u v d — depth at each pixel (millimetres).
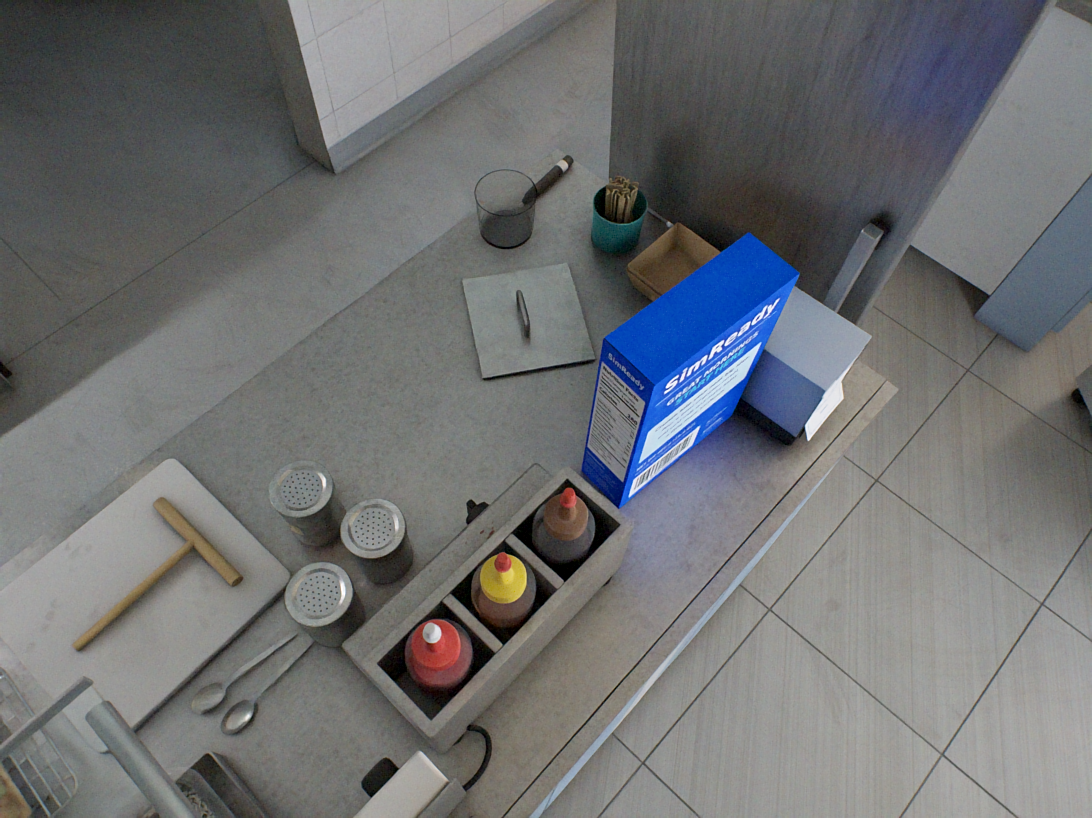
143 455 2059
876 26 798
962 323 2335
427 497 1065
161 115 2610
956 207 2156
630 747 1777
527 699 952
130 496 1037
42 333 2216
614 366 834
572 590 861
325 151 2453
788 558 1990
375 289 1216
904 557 2002
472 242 1264
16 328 2221
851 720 1820
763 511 1072
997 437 2167
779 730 1805
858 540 2018
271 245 2382
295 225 2419
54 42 2752
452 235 1269
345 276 2339
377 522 939
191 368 2181
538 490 972
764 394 1071
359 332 1180
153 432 2089
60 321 2236
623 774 1752
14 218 2397
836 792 1750
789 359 1002
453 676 795
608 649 982
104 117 2598
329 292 2311
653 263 1236
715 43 959
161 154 2533
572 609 942
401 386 1141
